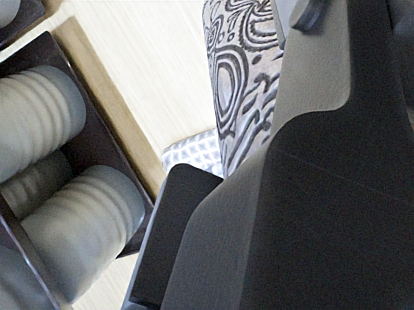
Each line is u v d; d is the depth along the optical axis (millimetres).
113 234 269
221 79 100
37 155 262
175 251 75
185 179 94
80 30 288
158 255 72
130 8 269
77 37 290
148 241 74
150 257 71
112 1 272
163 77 274
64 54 291
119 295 350
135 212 295
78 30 288
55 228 243
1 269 208
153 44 270
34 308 206
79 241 245
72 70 283
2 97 247
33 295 208
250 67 87
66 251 237
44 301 212
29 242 212
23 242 206
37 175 294
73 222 252
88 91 300
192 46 260
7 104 245
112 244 268
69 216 254
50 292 203
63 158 319
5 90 254
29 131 250
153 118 287
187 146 268
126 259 335
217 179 99
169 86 275
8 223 202
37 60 303
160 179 300
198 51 260
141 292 65
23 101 254
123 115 295
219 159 259
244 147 72
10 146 237
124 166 302
